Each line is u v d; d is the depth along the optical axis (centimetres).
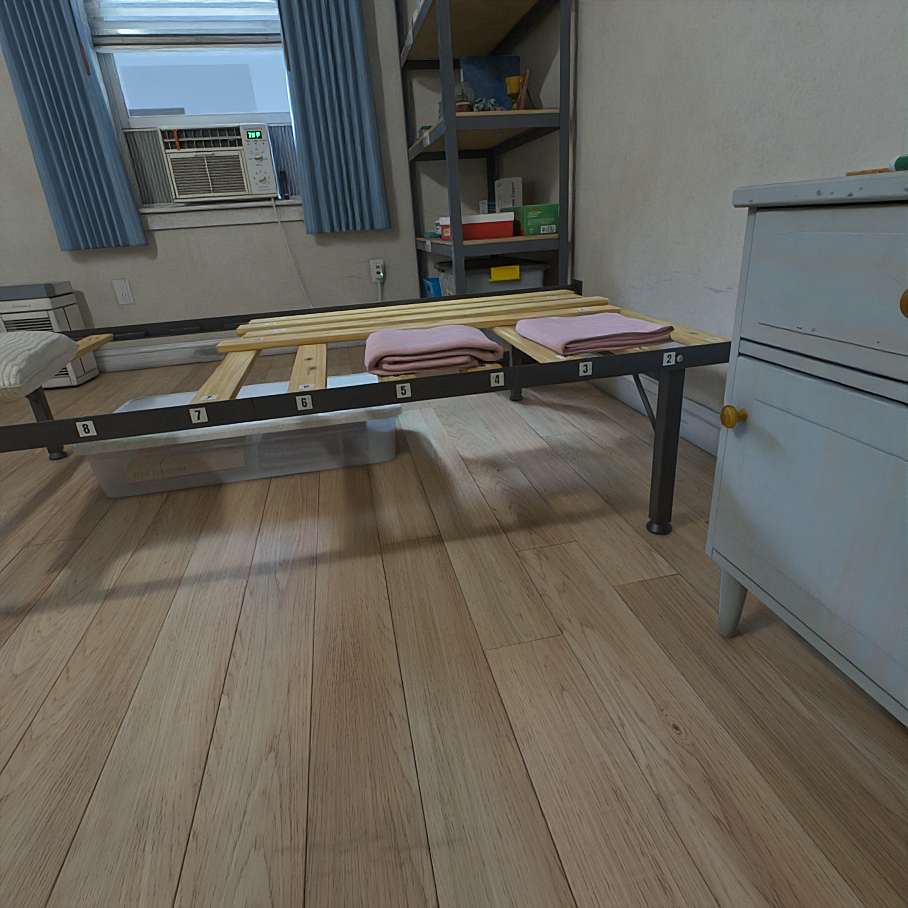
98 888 57.4
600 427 169.3
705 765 65.7
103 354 281.4
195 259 275.6
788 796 61.7
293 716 76.1
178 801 65.7
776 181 114.0
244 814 63.7
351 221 273.2
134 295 275.8
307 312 176.7
